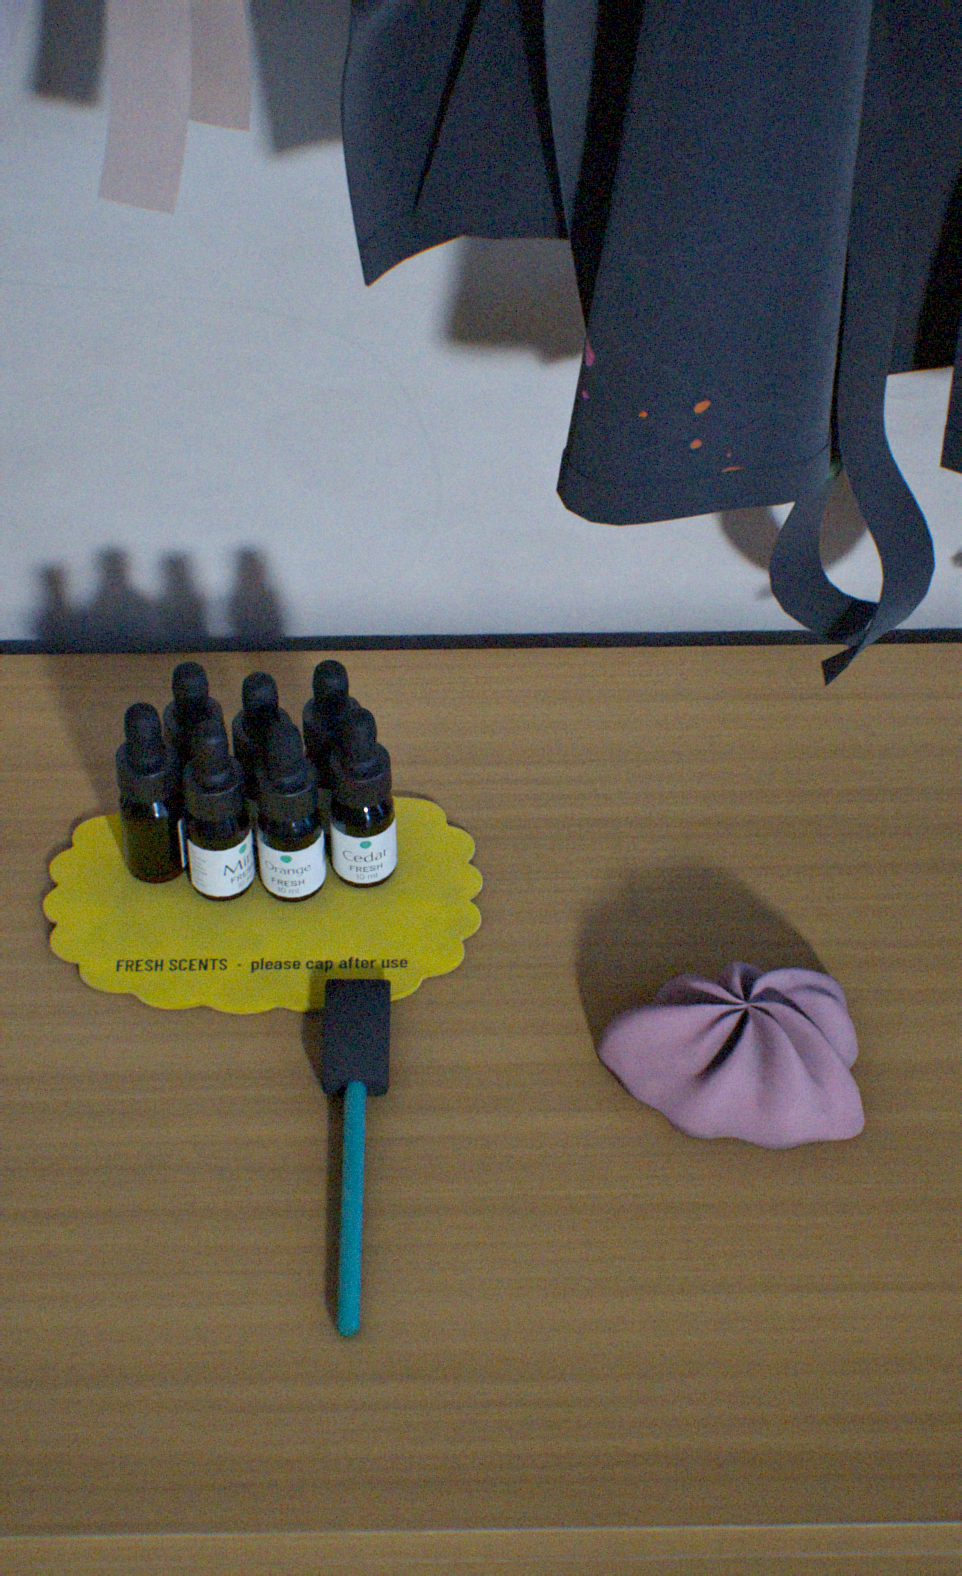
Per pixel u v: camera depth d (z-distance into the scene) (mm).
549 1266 1233
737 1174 1261
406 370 1360
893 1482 1171
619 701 1430
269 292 1331
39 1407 1192
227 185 1293
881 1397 1195
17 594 1445
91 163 1284
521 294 1333
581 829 1380
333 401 1371
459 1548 1166
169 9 1119
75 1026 1310
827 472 1232
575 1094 1287
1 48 1053
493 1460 1177
